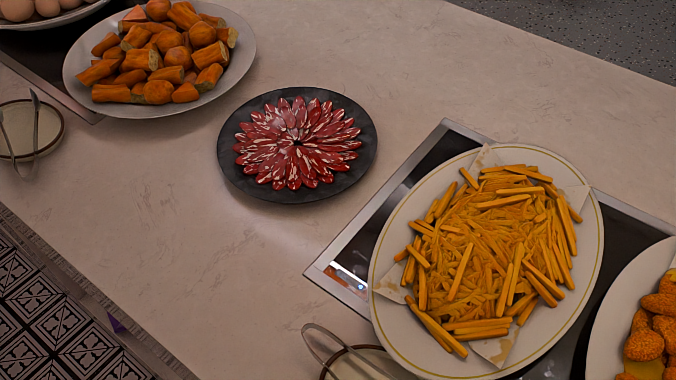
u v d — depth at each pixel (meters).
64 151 0.889
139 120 0.935
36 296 1.713
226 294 0.715
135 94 0.909
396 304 0.675
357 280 0.725
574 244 0.719
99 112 0.876
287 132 0.891
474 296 0.650
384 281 0.680
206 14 1.035
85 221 0.796
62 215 0.804
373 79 0.996
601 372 0.614
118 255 0.757
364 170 0.821
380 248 0.724
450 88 0.976
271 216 0.797
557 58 1.027
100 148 0.893
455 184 0.791
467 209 0.734
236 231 0.780
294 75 1.007
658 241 0.758
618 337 0.643
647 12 2.676
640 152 0.867
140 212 0.805
